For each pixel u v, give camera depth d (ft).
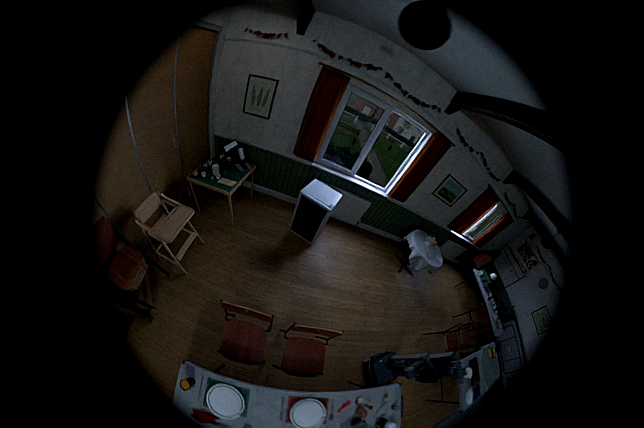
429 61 3.314
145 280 3.232
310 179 8.314
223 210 7.101
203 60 2.961
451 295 9.945
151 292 3.170
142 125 2.180
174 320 3.179
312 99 5.219
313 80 4.769
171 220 3.274
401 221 10.008
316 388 3.761
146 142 2.647
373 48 3.621
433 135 5.629
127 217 2.640
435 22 0.805
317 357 3.629
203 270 4.910
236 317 4.474
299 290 6.277
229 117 5.778
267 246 7.004
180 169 5.030
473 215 8.560
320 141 6.480
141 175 2.922
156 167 3.554
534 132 1.472
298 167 7.821
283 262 6.835
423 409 3.597
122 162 1.935
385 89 4.790
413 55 3.525
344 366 4.676
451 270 12.303
